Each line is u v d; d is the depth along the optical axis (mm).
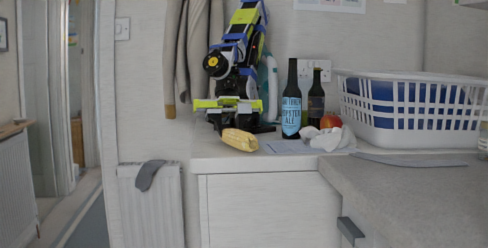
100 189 3646
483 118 1141
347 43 1697
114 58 1515
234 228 1035
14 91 2310
